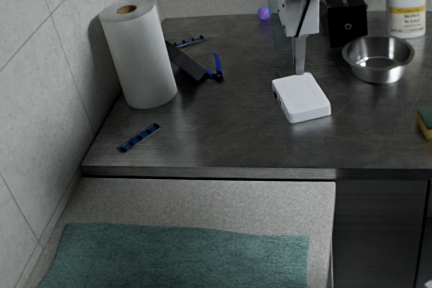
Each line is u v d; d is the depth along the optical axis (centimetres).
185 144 112.4
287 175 103.7
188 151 110.6
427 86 114.7
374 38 124.1
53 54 103.9
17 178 93.1
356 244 118.8
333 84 120.4
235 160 106.3
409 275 122.6
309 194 100.5
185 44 143.2
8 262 89.8
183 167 107.5
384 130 106.1
